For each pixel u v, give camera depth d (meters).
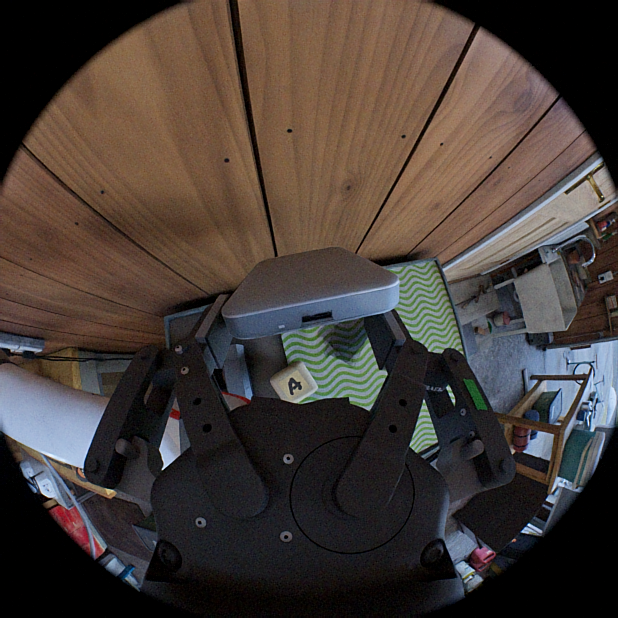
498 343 1.393
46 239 0.077
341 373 0.361
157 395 0.066
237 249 0.252
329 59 0.056
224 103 0.073
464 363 0.063
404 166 0.160
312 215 0.223
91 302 0.224
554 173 0.115
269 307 0.077
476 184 0.185
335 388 0.354
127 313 0.329
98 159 0.062
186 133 0.084
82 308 0.225
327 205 0.209
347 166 0.154
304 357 0.365
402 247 0.383
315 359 0.365
